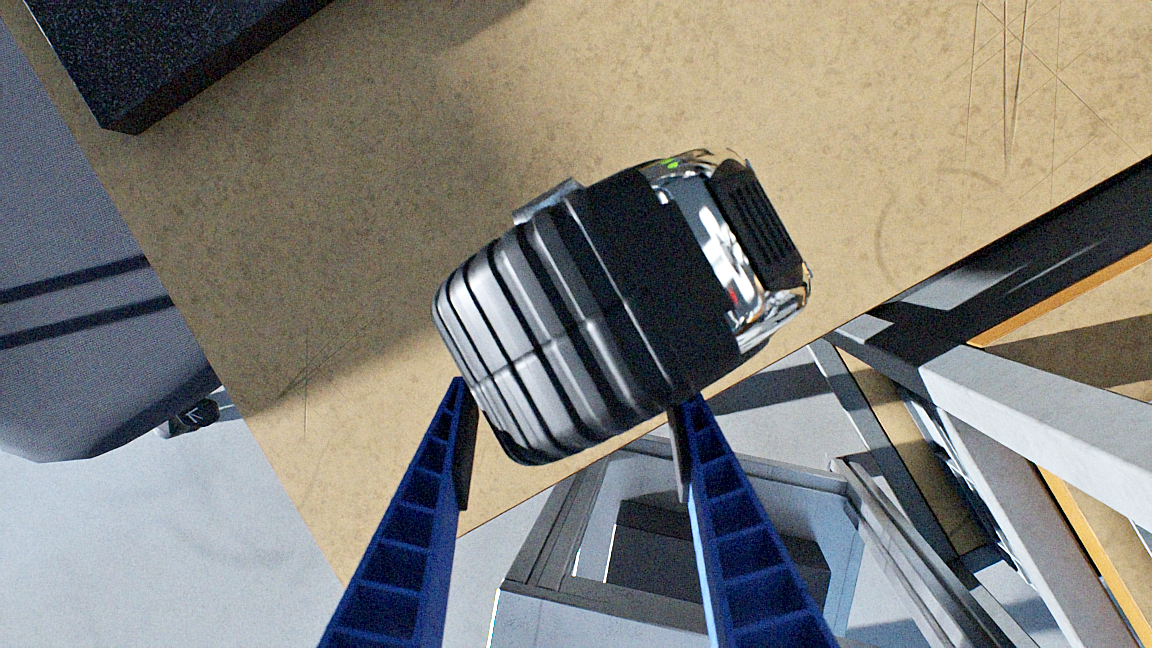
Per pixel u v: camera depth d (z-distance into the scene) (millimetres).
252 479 1308
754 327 158
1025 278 554
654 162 179
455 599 1282
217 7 431
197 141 470
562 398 158
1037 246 623
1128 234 518
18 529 1368
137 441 1328
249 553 1319
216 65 448
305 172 464
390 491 474
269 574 1318
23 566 1373
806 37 424
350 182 461
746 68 429
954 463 962
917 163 422
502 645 563
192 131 470
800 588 142
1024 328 422
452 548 170
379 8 451
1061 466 301
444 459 180
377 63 453
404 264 461
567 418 158
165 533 1335
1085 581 456
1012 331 424
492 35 444
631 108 438
